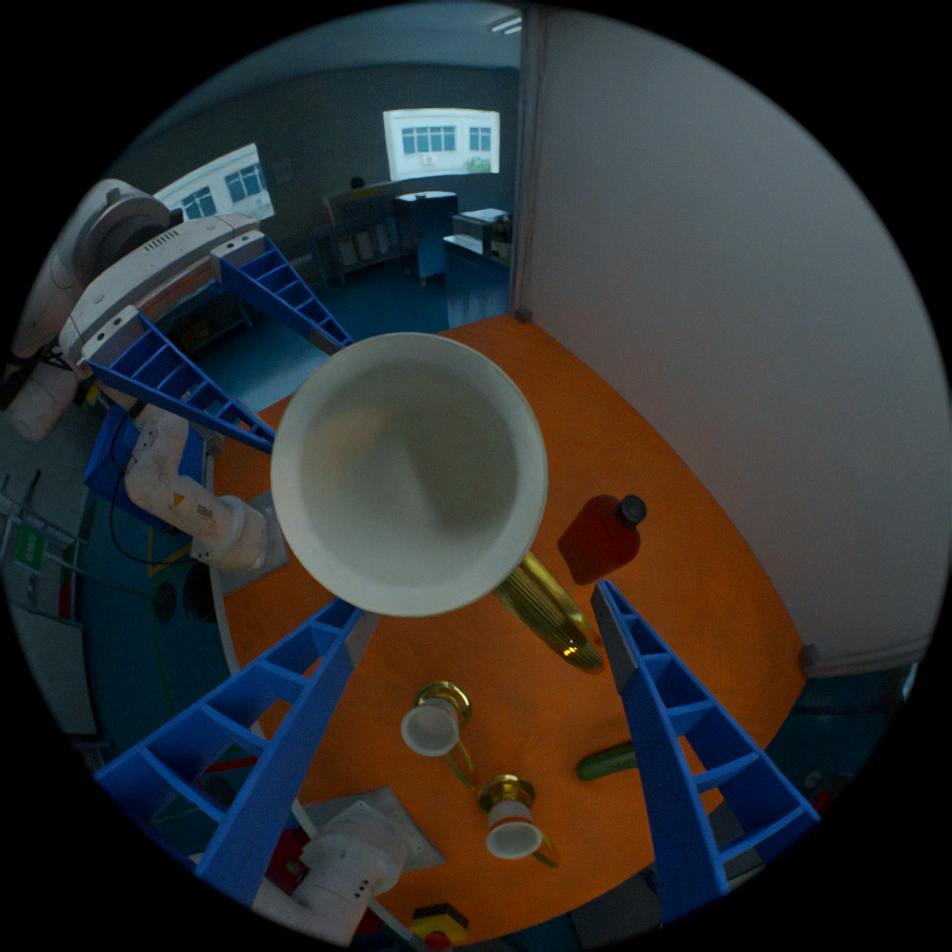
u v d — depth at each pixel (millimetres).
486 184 2800
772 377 296
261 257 103
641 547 465
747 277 252
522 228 566
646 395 577
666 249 346
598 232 441
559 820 240
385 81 1086
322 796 251
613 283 494
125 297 56
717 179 183
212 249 89
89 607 883
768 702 280
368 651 388
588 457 560
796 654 314
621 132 234
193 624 1024
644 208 324
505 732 327
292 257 2496
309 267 2729
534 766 296
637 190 308
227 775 632
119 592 1016
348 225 2170
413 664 380
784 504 346
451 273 1363
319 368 57
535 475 60
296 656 54
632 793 250
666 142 195
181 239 72
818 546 285
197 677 882
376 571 71
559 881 164
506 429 63
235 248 94
